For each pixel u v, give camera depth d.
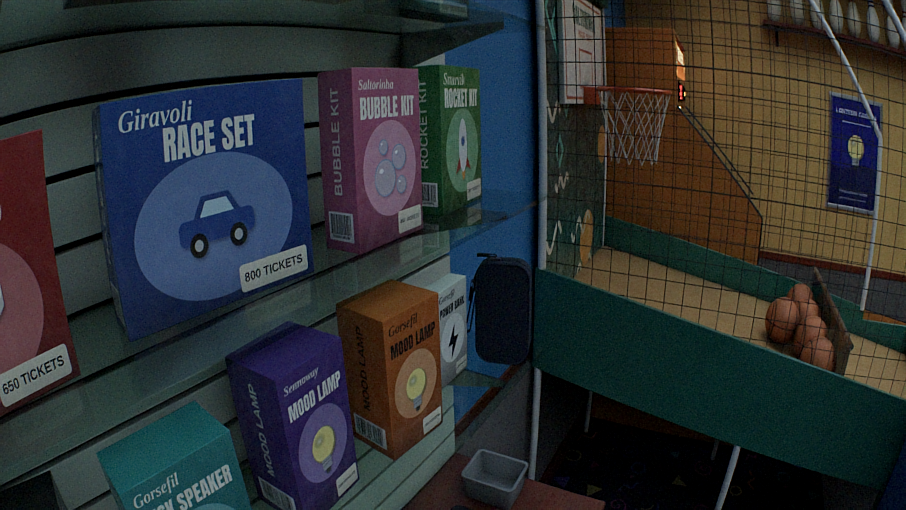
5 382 0.240
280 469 0.573
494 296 0.990
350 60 0.831
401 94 0.686
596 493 2.304
